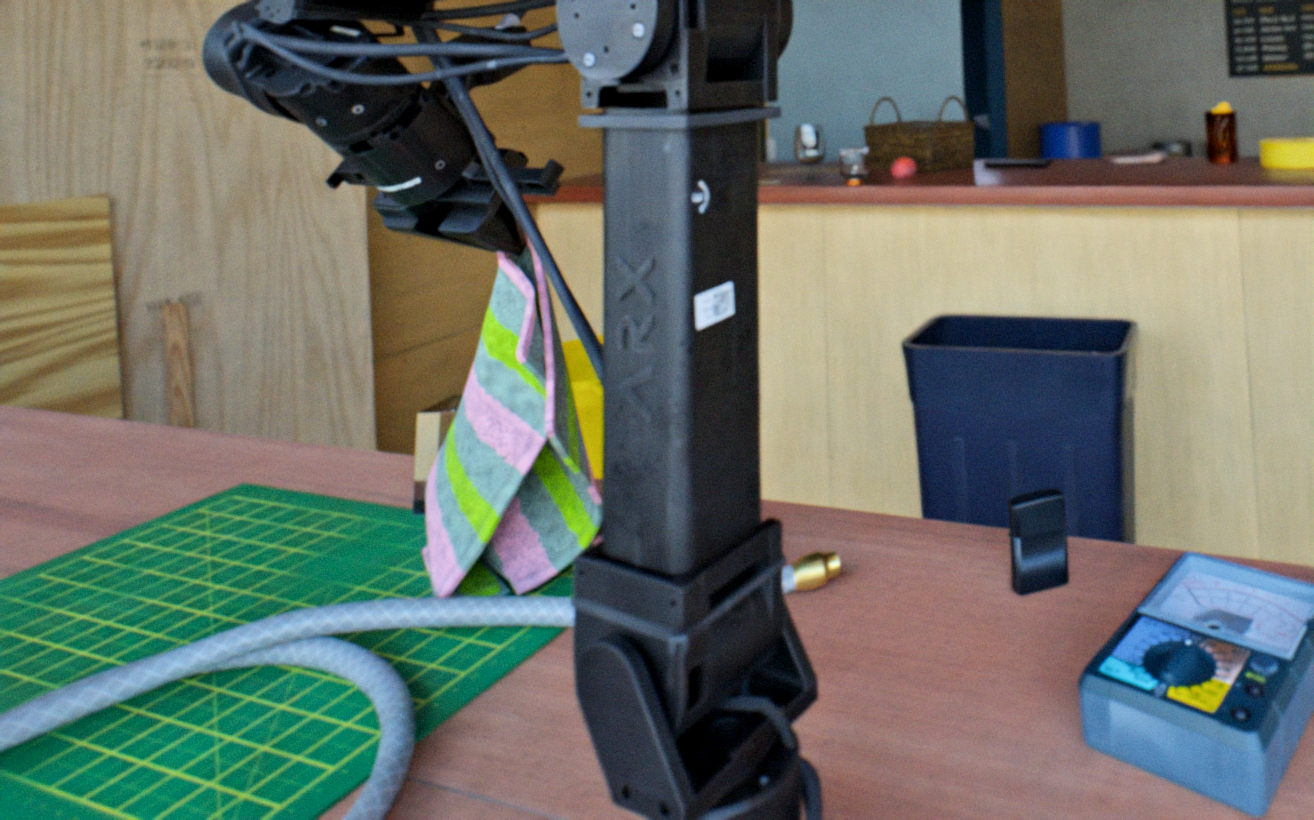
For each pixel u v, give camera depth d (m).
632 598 0.367
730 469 0.389
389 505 0.761
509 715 0.502
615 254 0.387
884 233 2.742
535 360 0.583
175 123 2.088
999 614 0.576
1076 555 0.642
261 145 2.253
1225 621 0.500
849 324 2.761
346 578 0.648
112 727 0.503
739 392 0.396
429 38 0.545
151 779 0.462
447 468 0.627
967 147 3.098
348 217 2.430
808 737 0.476
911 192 2.604
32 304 1.793
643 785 0.347
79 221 1.887
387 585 0.636
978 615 0.576
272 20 0.496
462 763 0.468
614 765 0.354
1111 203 2.421
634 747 0.350
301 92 0.497
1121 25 10.147
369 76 0.466
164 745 0.487
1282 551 2.340
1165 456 2.446
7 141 1.816
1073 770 0.446
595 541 0.675
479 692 0.520
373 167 0.539
